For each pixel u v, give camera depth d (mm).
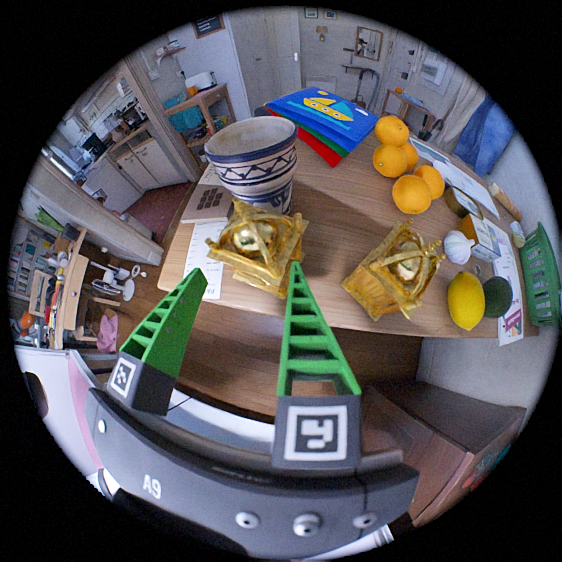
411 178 148
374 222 195
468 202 172
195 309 90
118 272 1064
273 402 879
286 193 153
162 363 59
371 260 112
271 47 706
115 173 954
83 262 512
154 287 1129
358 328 166
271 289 173
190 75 491
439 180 151
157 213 1345
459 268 170
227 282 187
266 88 1028
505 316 127
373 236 190
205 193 215
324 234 194
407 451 273
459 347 543
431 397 467
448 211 196
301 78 1428
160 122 646
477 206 171
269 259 107
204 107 652
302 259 179
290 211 196
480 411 196
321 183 216
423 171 161
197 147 1181
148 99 401
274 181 122
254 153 90
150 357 53
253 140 133
